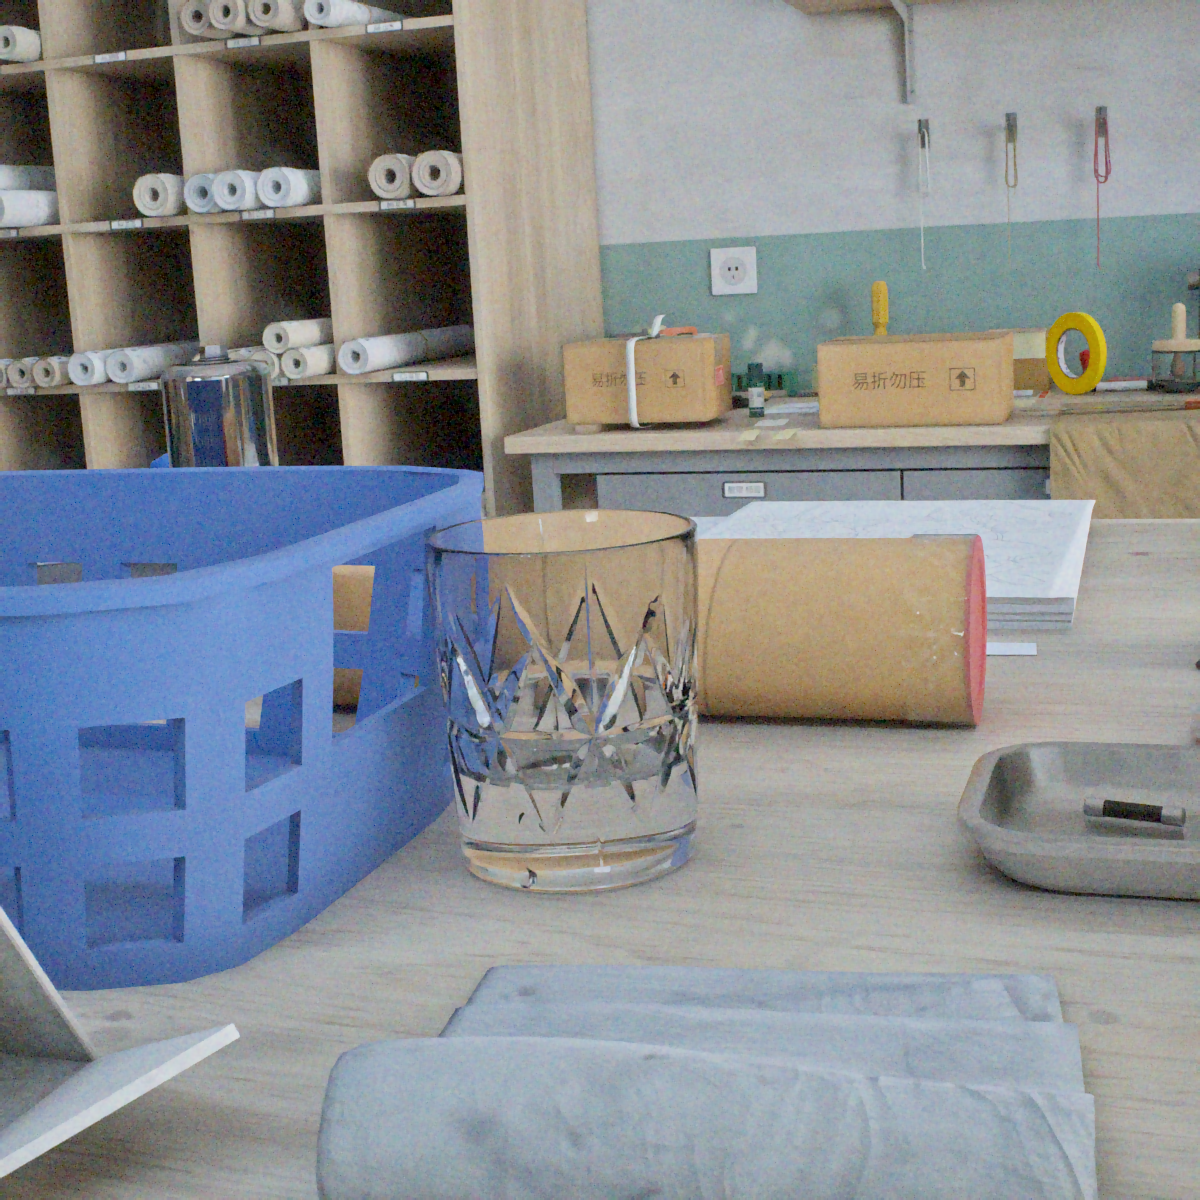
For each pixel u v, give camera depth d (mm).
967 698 630
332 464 3263
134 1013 438
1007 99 2943
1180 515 2316
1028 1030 384
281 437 3076
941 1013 399
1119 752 547
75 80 2887
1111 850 462
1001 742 630
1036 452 2394
